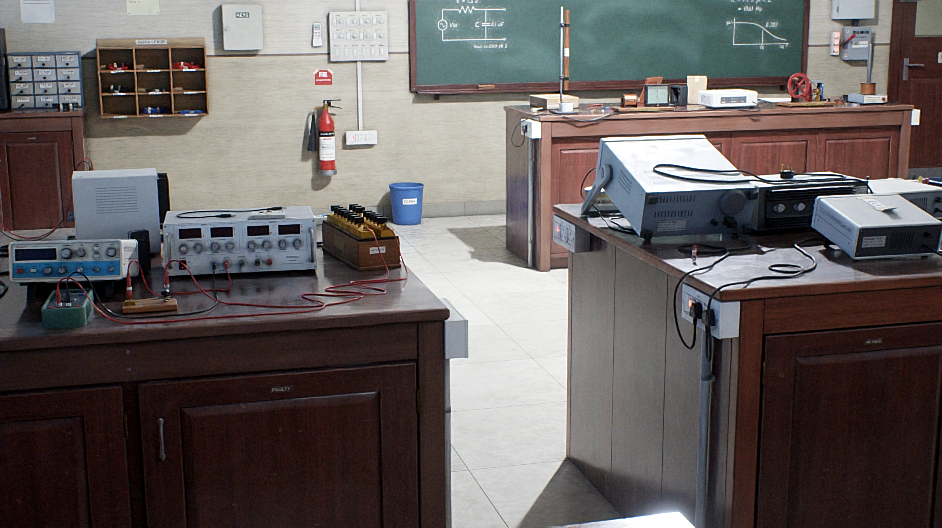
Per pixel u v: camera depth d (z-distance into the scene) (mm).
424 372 2791
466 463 4247
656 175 3526
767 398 3004
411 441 2806
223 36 8269
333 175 8719
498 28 8771
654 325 3460
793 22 9327
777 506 3075
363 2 8522
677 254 3307
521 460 4271
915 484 3164
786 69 9393
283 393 2708
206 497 2712
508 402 4880
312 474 2762
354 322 2709
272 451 2728
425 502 2858
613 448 3839
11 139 7616
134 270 3008
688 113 7191
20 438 2584
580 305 4063
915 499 3174
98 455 2634
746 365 2970
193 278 2782
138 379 2636
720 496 3108
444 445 2842
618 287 3715
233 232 3056
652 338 3480
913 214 3271
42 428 2593
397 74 8684
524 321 6089
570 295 4153
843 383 3048
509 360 5441
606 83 9047
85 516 2657
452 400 4908
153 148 8373
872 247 3207
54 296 2722
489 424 4631
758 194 3554
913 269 3112
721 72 9265
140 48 8038
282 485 2750
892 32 9560
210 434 2684
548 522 3768
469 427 4600
